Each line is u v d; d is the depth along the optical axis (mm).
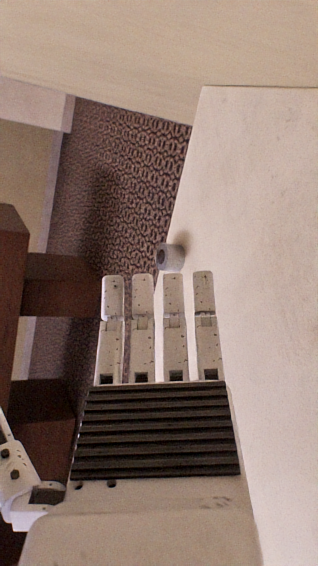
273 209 381
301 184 353
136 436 205
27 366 5441
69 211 4226
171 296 288
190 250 498
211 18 226
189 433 204
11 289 2877
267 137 392
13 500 189
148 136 2748
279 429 361
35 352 5194
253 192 406
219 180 455
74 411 3777
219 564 114
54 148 4608
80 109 4075
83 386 3602
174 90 632
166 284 292
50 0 270
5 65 956
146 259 2684
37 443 3540
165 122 2554
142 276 294
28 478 197
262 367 383
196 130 500
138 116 2899
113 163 3258
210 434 203
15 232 2750
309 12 183
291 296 357
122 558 117
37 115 4159
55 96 4162
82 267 3463
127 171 3016
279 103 381
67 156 4389
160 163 2584
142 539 121
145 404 223
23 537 4200
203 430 207
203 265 473
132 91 836
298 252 352
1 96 3977
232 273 427
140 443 203
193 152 503
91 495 183
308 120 350
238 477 189
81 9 274
